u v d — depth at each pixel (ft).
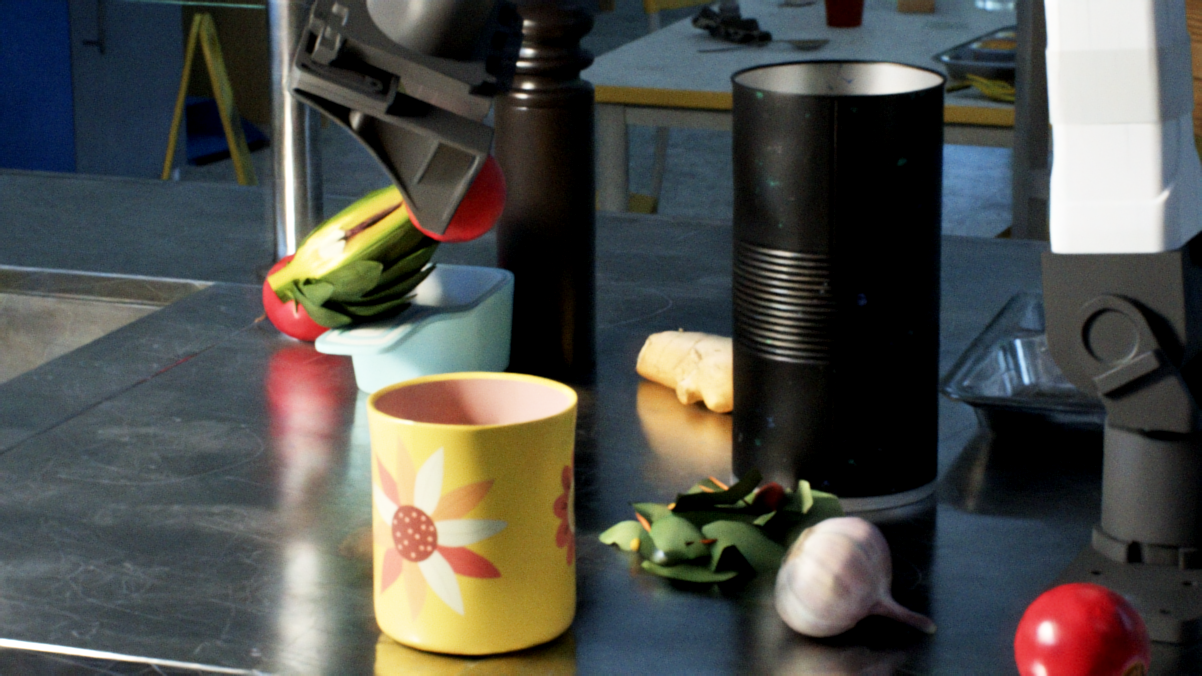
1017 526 5.174
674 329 6.403
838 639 4.672
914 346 5.236
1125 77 4.745
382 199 5.860
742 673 4.541
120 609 4.819
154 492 5.382
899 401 5.237
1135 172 4.764
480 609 4.576
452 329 5.854
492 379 4.776
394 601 4.625
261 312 6.559
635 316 6.506
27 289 6.970
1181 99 4.769
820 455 5.233
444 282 6.107
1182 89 4.771
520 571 4.580
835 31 15.807
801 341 5.199
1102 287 4.801
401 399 4.734
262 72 24.193
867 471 5.241
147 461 5.555
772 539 5.023
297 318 6.251
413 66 5.257
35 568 5.006
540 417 4.748
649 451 5.592
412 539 4.578
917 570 4.967
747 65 14.892
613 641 4.671
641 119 14.639
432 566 4.571
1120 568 4.860
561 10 5.967
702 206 21.393
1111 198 4.780
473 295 6.092
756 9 16.492
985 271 6.859
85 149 20.467
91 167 20.554
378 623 4.752
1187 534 4.850
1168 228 4.753
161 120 21.351
